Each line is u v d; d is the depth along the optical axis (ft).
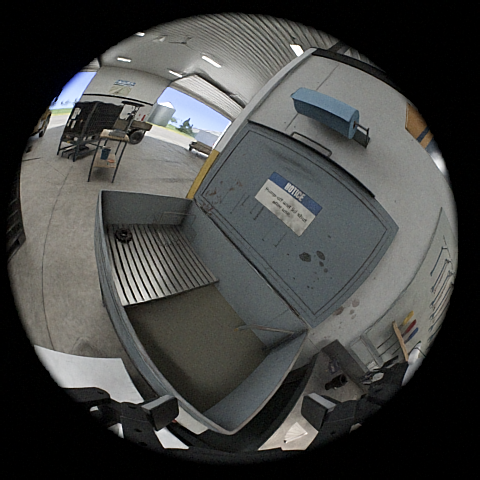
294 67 1.494
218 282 2.612
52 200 2.952
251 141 2.313
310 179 1.833
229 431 0.347
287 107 1.931
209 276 2.727
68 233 3.169
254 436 0.502
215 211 2.646
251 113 2.337
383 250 1.257
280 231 2.066
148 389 1.789
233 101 28.297
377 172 1.267
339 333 1.643
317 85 1.427
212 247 2.655
